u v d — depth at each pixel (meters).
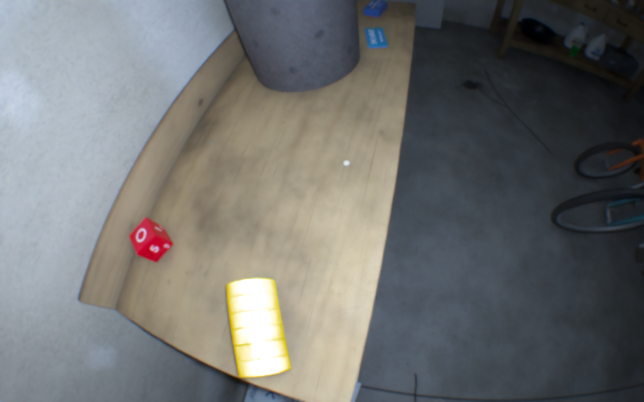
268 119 0.606
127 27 0.355
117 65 0.368
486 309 1.141
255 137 0.583
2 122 0.169
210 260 0.460
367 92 0.616
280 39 0.495
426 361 1.069
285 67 0.567
